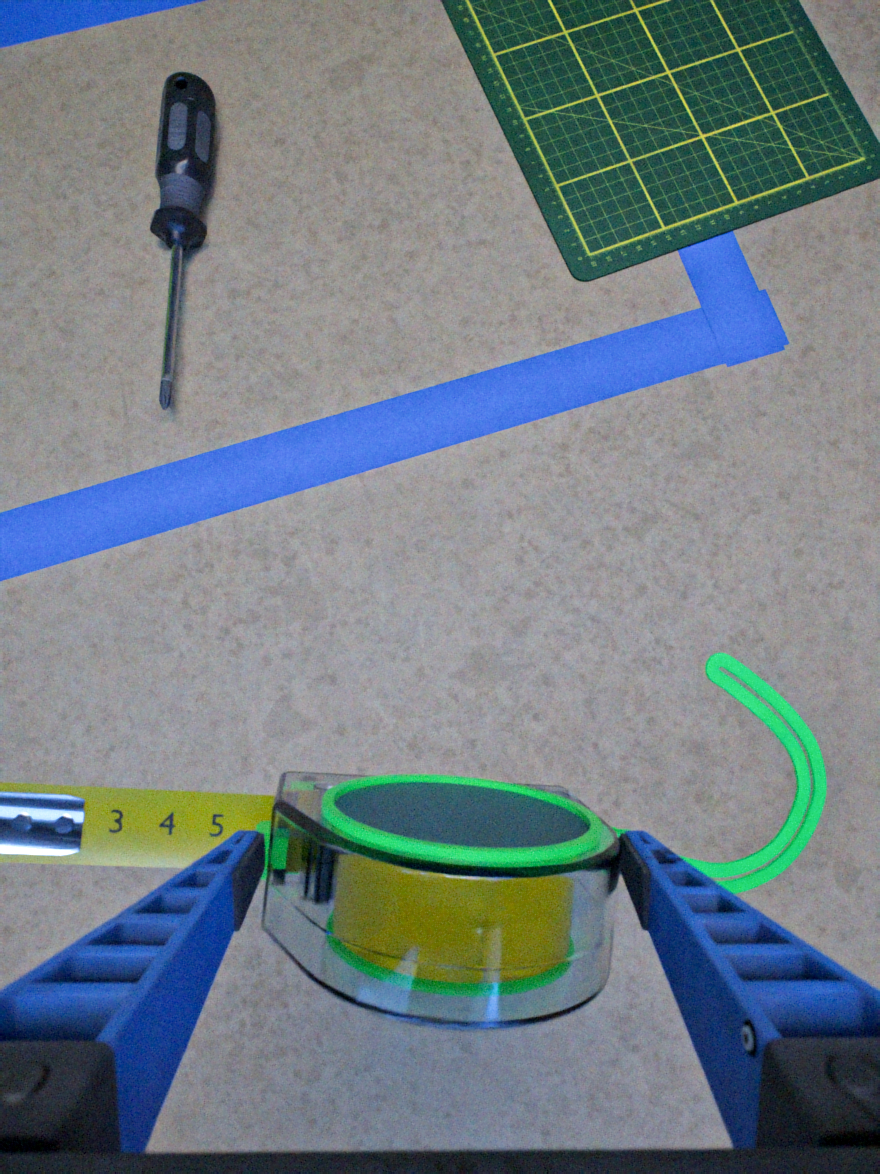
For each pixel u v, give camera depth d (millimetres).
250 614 417
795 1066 78
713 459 444
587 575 429
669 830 405
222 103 475
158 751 402
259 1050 377
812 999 91
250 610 418
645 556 432
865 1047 81
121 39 481
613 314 459
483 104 483
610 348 455
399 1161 60
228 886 123
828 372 458
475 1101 377
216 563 422
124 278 451
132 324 446
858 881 404
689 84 488
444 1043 381
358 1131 373
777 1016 91
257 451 434
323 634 417
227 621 416
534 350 453
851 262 472
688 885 126
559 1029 385
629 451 443
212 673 411
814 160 481
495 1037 383
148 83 476
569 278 462
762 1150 63
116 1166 59
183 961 102
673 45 493
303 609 419
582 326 457
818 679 423
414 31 491
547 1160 61
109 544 421
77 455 430
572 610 425
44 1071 75
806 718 419
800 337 461
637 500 438
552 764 409
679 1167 60
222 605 417
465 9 492
